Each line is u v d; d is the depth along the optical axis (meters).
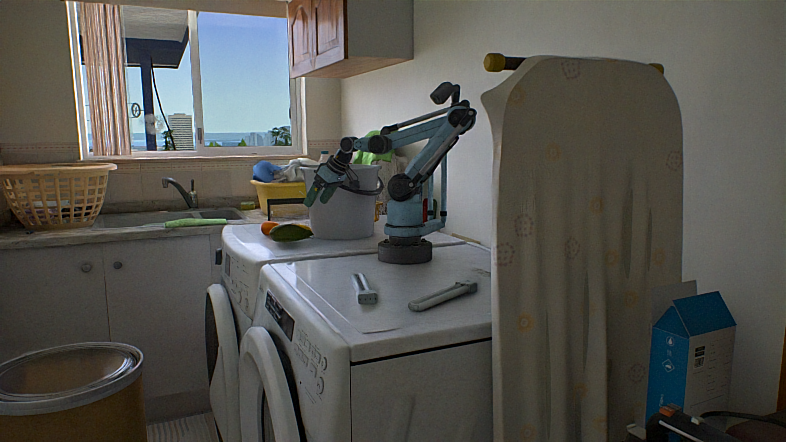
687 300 0.973
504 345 1.010
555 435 1.084
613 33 1.405
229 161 3.106
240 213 2.868
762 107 1.083
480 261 1.584
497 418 1.033
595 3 1.453
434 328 1.046
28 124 2.700
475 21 1.966
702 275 1.226
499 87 1.003
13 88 2.655
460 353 1.060
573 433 1.105
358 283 1.289
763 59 1.075
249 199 3.167
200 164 3.044
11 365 1.654
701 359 0.957
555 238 1.042
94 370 1.611
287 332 1.210
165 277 2.487
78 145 2.792
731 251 1.161
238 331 1.776
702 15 1.183
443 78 2.199
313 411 1.017
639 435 0.878
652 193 1.140
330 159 1.642
